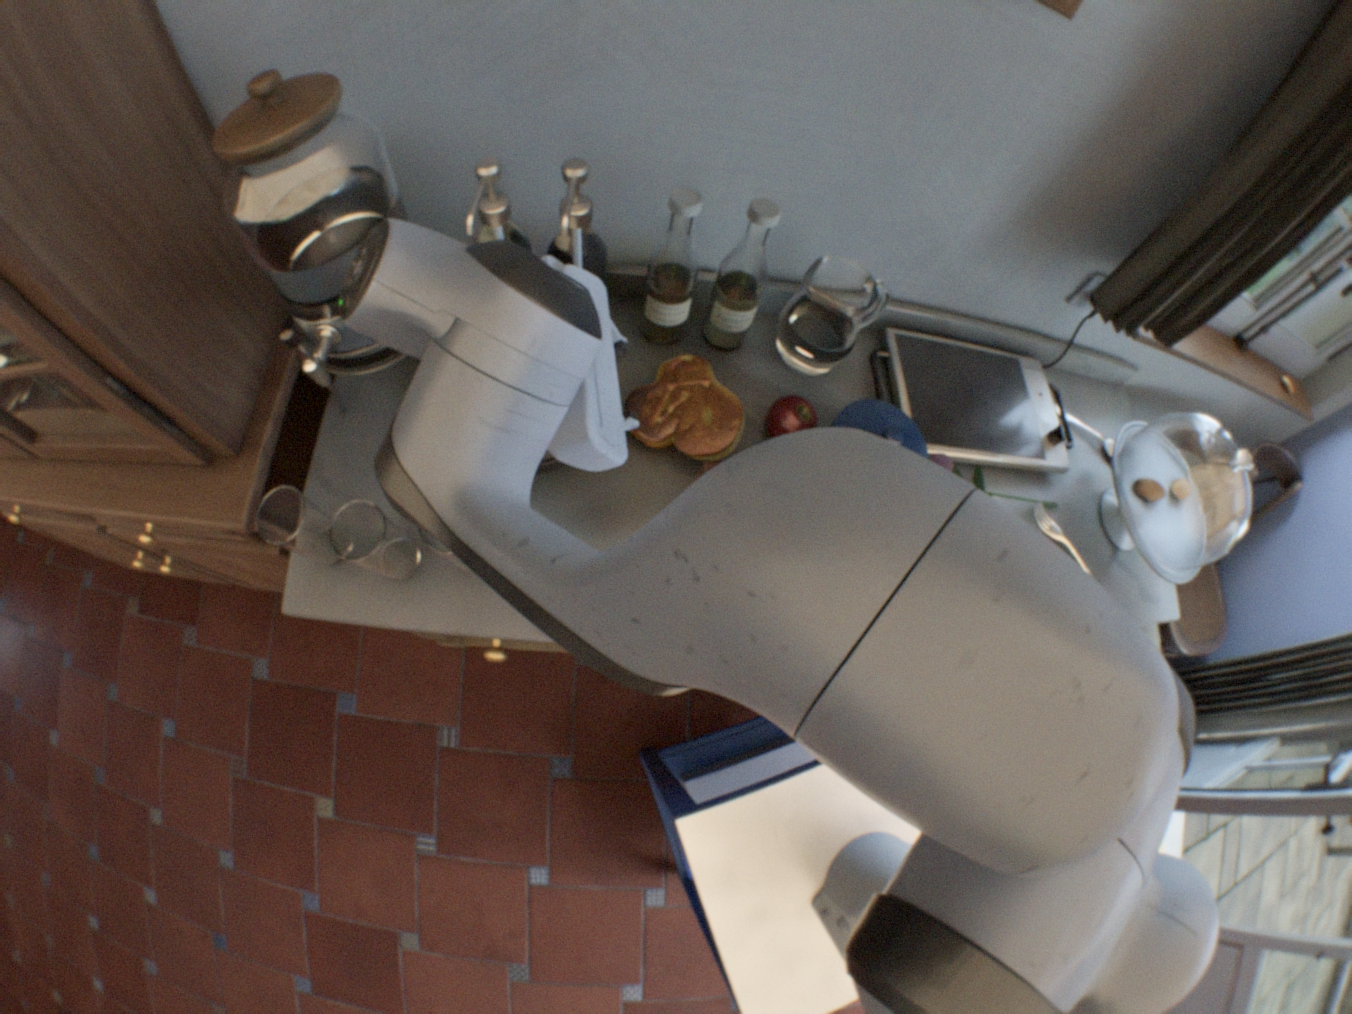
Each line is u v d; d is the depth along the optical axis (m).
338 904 1.086
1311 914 1.099
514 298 0.262
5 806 0.848
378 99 0.456
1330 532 0.825
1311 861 1.249
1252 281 0.421
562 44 0.422
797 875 0.605
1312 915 1.095
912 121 0.483
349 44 0.381
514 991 1.069
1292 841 1.309
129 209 0.330
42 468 0.549
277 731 1.230
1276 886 1.214
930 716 0.121
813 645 0.141
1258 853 1.296
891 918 0.159
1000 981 0.115
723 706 1.415
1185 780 0.943
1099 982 0.125
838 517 0.146
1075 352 0.803
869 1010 0.144
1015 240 0.625
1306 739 0.773
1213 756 1.013
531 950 1.123
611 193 0.621
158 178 0.357
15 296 0.234
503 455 0.294
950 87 0.429
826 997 0.540
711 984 1.132
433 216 0.641
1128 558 0.738
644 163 0.576
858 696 0.133
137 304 0.380
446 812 1.232
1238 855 1.299
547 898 1.184
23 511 0.644
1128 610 0.705
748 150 0.552
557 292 0.274
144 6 0.224
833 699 0.138
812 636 0.141
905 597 0.130
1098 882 0.125
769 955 0.561
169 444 0.518
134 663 1.200
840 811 0.640
